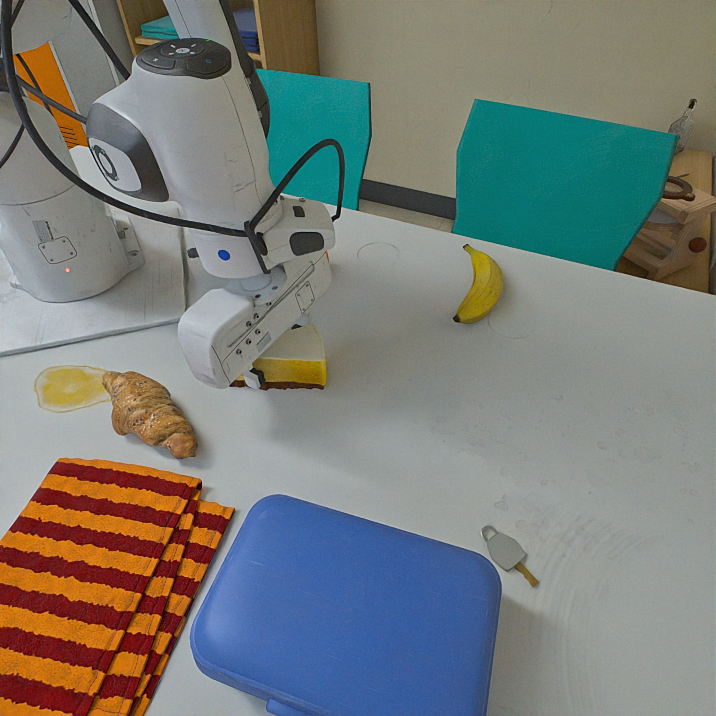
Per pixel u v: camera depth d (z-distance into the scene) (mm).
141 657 394
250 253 449
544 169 1020
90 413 576
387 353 632
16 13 514
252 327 509
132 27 1892
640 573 440
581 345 634
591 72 1630
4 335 658
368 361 623
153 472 499
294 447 538
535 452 527
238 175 403
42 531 463
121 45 1915
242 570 376
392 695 319
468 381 597
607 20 1525
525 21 1618
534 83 1723
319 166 1256
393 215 2241
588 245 1051
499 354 626
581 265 748
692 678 385
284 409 574
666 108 1604
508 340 643
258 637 344
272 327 536
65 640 400
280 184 433
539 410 565
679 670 389
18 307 697
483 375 603
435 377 602
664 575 438
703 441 532
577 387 587
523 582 437
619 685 383
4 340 651
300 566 377
